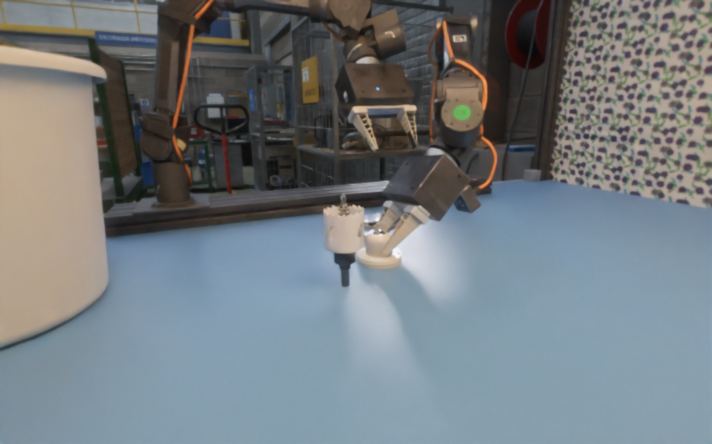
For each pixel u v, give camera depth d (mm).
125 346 366
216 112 8413
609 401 289
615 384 308
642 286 481
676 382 309
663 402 288
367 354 350
